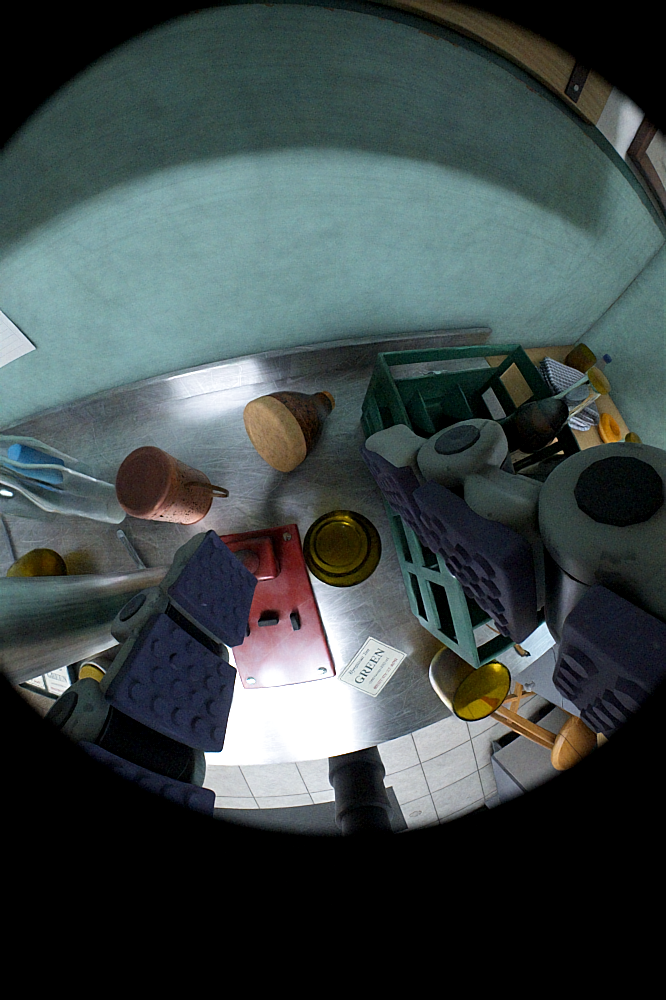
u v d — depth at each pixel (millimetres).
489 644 118
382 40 52
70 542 214
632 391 417
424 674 186
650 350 337
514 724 373
